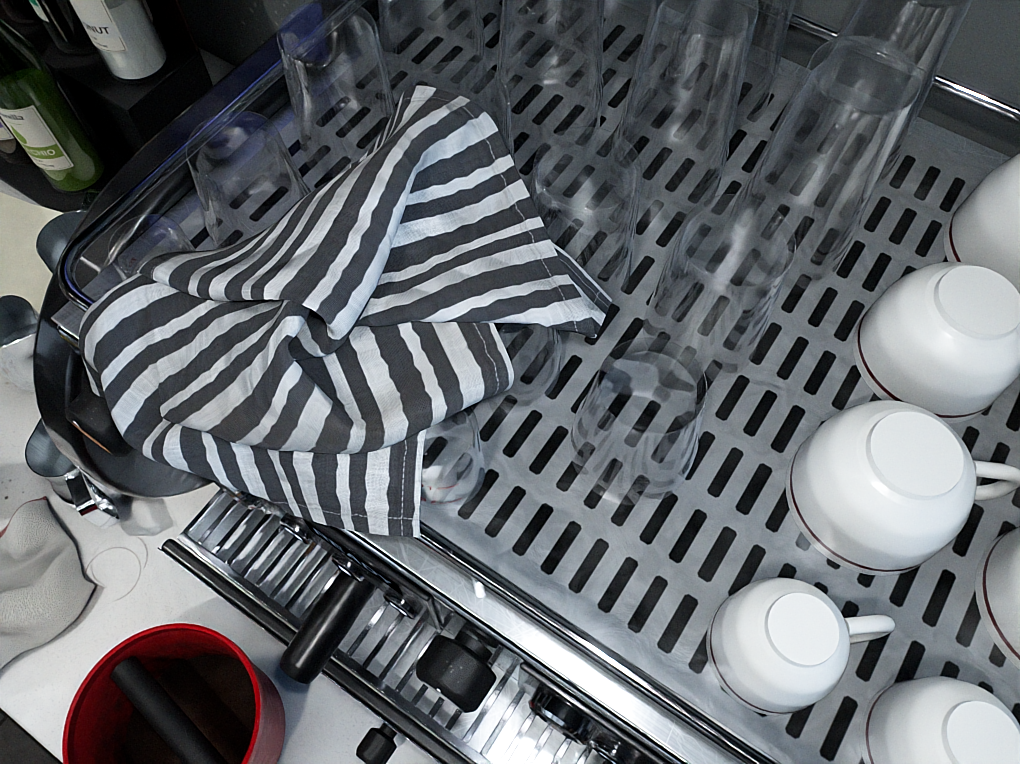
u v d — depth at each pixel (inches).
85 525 34.56
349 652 28.34
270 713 28.28
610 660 14.70
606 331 20.10
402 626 30.04
